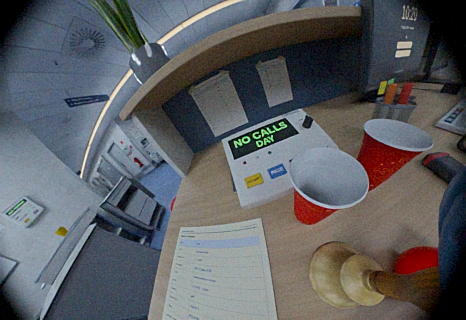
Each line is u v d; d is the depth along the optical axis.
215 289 0.098
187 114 0.427
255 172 0.194
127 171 3.699
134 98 0.191
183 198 0.313
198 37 1.287
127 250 0.349
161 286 0.118
